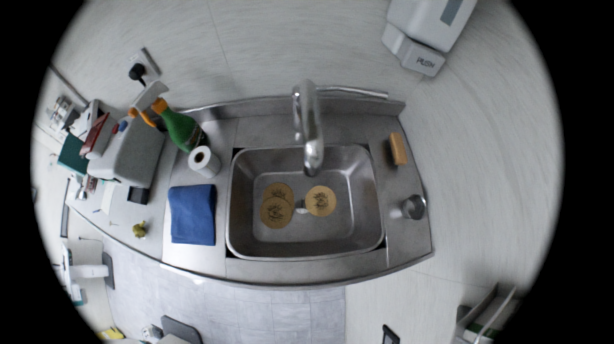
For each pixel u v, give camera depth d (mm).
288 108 388
